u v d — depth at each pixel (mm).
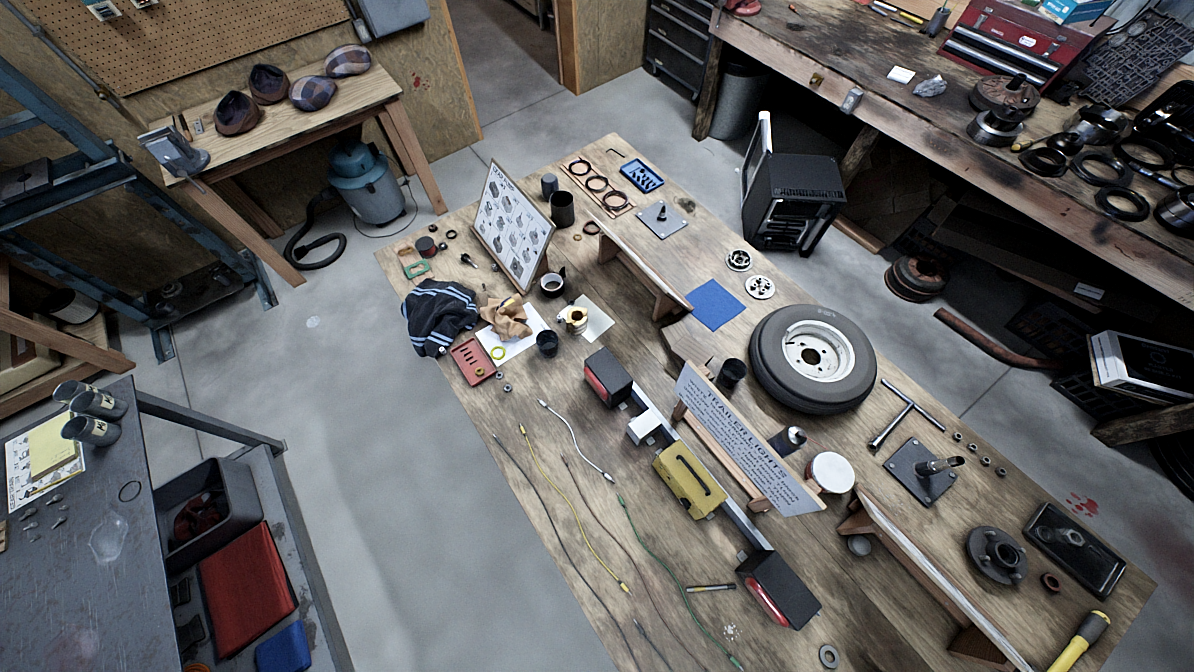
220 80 2225
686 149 3264
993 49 2003
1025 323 2374
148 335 2610
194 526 1807
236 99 2152
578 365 1460
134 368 2500
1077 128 1809
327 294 2713
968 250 2250
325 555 1972
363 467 2165
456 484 2106
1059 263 2109
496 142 3391
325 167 2854
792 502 944
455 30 4278
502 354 1481
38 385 2295
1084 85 1992
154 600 1161
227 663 1655
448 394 2344
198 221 2393
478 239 1760
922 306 2505
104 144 1930
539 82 3777
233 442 2256
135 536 1244
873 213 2710
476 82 3814
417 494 2090
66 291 2410
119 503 1292
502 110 3595
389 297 2683
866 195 2709
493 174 1603
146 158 2277
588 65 3497
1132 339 1947
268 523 1901
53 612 1156
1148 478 2001
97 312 2508
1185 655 1680
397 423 2273
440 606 1856
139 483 1316
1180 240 1550
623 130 3405
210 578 1755
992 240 2235
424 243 1695
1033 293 2519
